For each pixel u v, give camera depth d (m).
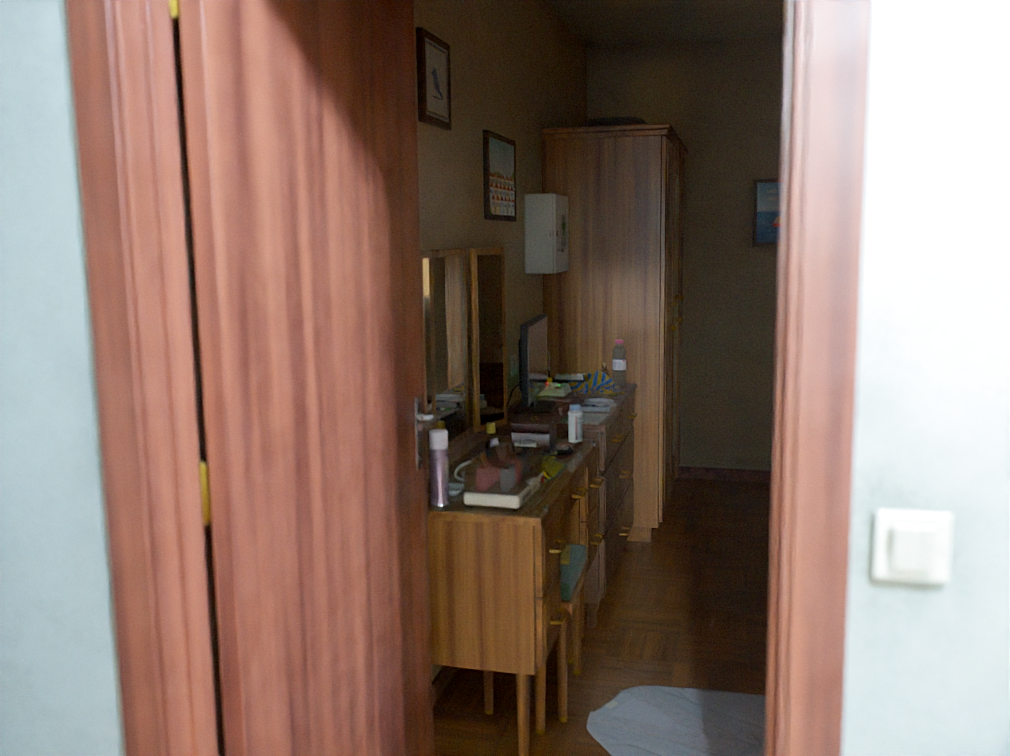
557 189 4.270
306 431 1.698
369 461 1.976
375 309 1.987
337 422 1.821
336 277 1.802
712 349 5.456
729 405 5.477
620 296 4.267
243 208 1.475
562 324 4.354
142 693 1.391
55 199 1.313
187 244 1.582
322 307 1.747
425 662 2.344
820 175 1.049
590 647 3.289
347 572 1.883
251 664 1.532
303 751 1.718
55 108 1.292
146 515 1.348
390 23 2.028
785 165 1.109
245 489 1.501
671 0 4.336
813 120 1.042
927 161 1.024
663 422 4.311
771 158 5.223
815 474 1.097
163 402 1.362
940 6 1.000
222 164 1.415
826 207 1.052
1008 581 1.065
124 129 1.270
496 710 2.858
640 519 4.393
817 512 1.103
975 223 1.021
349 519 1.886
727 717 2.787
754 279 5.339
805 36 1.037
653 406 4.301
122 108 1.266
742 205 5.298
